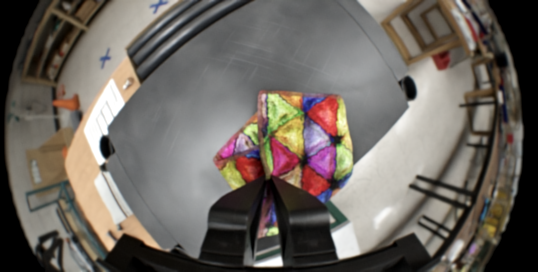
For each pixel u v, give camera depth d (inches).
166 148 6.29
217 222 2.45
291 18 6.21
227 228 2.43
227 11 9.40
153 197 6.33
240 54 6.23
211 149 6.31
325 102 5.87
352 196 41.46
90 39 38.94
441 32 40.49
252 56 6.24
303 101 6.10
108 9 38.68
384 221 41.91
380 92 6.33
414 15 40.23
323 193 5.93
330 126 5.83
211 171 6.33
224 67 6.24
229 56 6.23
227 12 9.49
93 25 38.70
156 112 6.25
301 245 2.13
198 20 9.00
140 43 9.09
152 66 9.32
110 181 11.40
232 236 2.33
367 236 41.95
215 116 6.28
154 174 6.31
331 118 5.80
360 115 6.34
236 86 6.26
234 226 2.43
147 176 6.31
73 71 39.13
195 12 9.11
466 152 42.19
